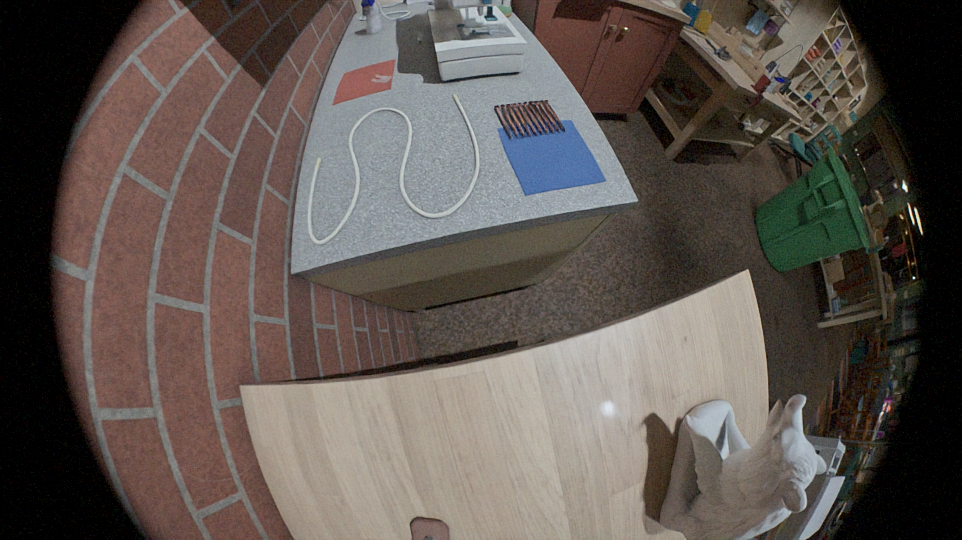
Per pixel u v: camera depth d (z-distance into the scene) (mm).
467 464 172
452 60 392
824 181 513
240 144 223
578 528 149
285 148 340
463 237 374
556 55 867
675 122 1144
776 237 1005
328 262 340
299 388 183
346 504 152
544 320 1048
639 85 1048
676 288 1087
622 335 202
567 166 386
